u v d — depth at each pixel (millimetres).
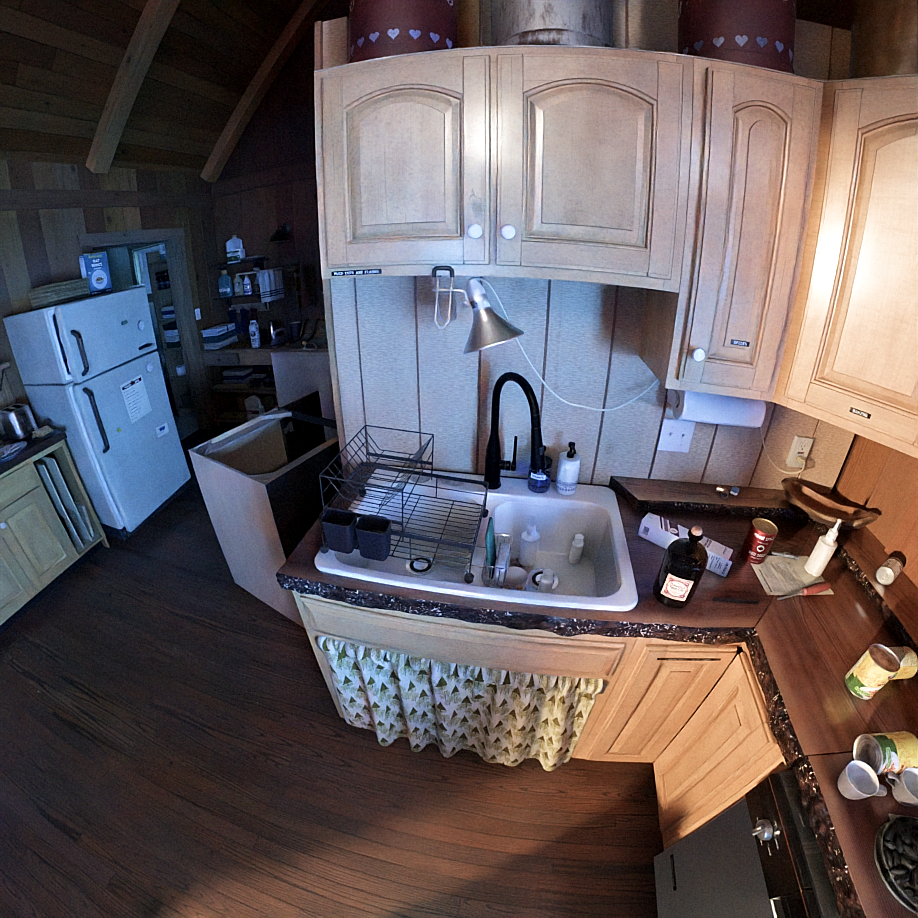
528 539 1283
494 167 774
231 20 2093
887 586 781
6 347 1871
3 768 978
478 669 1047
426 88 701
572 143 703
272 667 1694
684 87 606
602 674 953
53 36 1274
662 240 753
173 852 909
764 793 544
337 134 773
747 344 802
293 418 2352
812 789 457
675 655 870
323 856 989
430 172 787
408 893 901
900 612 698
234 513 1769
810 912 333
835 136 535
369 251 892
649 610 887
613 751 1149
